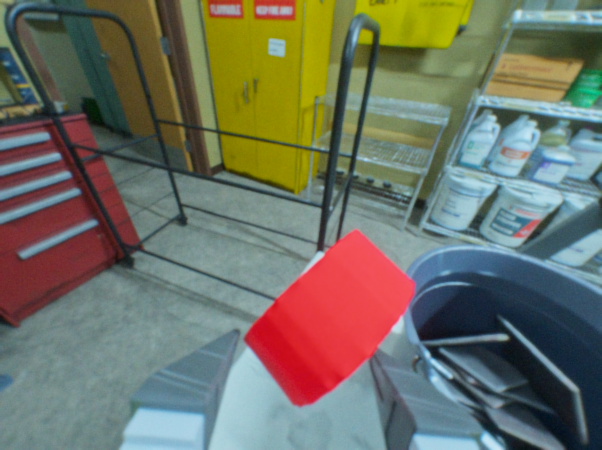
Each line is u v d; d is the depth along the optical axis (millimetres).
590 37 1357
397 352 367
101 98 3161
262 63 1864
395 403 106
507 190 1579
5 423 929
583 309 341
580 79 1313
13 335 1190
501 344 435
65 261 1286
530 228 1600
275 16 1652
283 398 409
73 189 1201
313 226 2013
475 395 329
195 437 80
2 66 1186
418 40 1622
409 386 110
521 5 1119
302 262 1681
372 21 636
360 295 127
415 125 1988
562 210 1552
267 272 1593
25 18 3167
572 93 1352
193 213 2070
